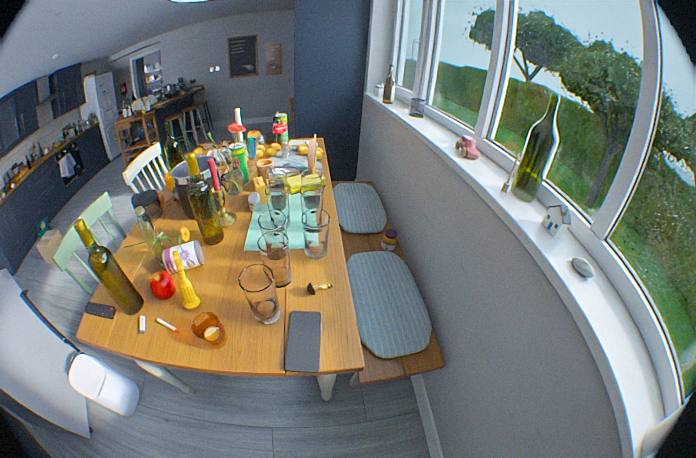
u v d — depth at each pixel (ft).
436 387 2.704
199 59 11.144
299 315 1.763
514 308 1.559
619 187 0.911
